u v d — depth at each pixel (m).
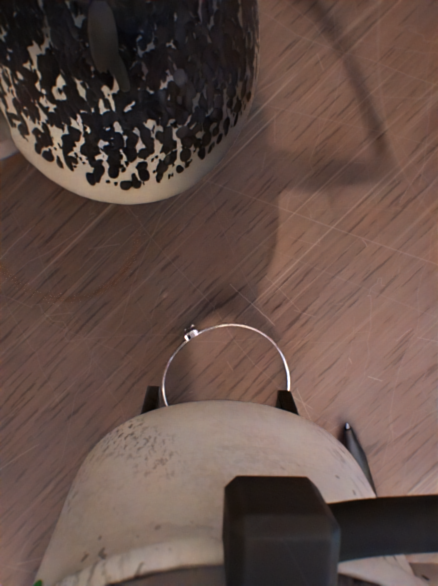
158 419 0.097
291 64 0.153
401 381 0.175
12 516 0.173
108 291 0.162
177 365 0.168
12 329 0.162
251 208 0.160
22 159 0.153
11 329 0.162
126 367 0.167
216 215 0.160
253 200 0.160
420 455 0.180
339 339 0.170
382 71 0.156
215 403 0.102
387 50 0.155
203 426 0.091
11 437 0.168
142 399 0.169
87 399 0.168
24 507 0.173
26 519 0.174
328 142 0.158
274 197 0.160
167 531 0.067
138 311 0.164
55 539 0.079
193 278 0.163
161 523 0.069
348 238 0.164
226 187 0.158
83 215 0.157
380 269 0.167
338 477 0.086
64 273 0.160
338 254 0.165
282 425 0.095
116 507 0.075
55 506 0.174
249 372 0.170
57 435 0.169
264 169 0.158
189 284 0.163
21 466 0.170
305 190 0.160
